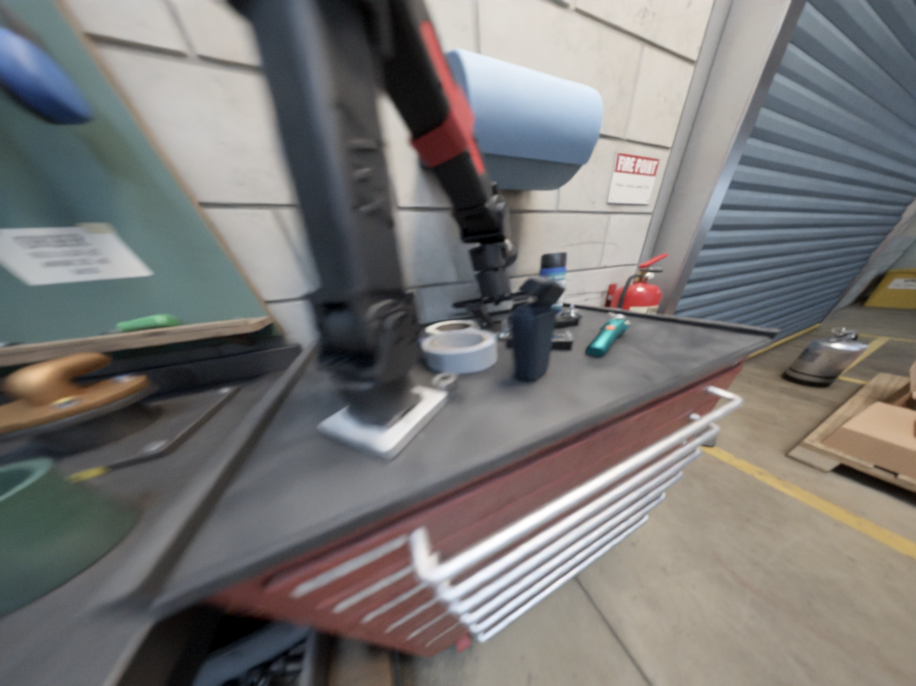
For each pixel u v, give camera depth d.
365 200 0.133
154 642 0.127
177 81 0.298
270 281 0.435
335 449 0.180
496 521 0.237
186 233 0.350
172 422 0.305
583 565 0.443
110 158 0.294
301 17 0.097
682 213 0.742
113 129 0.285
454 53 0.279
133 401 0.277
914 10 0.741
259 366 0.462
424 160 0.236
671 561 0.649
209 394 0.377
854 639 0.499
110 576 0.151
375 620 0.230
